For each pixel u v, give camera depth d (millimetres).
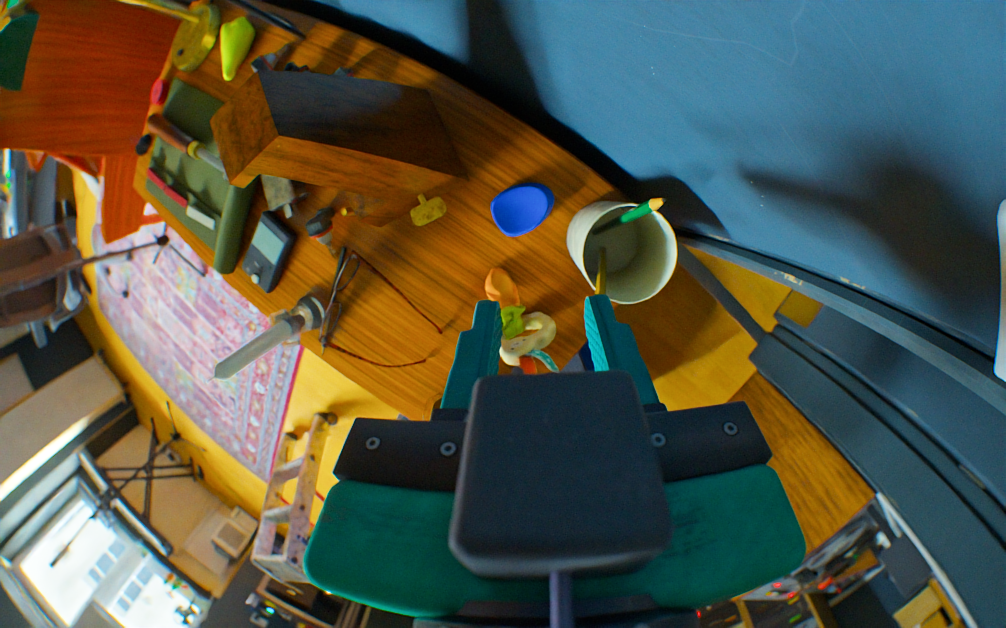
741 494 50
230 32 216
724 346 1210
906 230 56
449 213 328
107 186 364
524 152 302
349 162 161
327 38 256
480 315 142
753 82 73
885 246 72
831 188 82
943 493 230
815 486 681
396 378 407
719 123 113
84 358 1565
